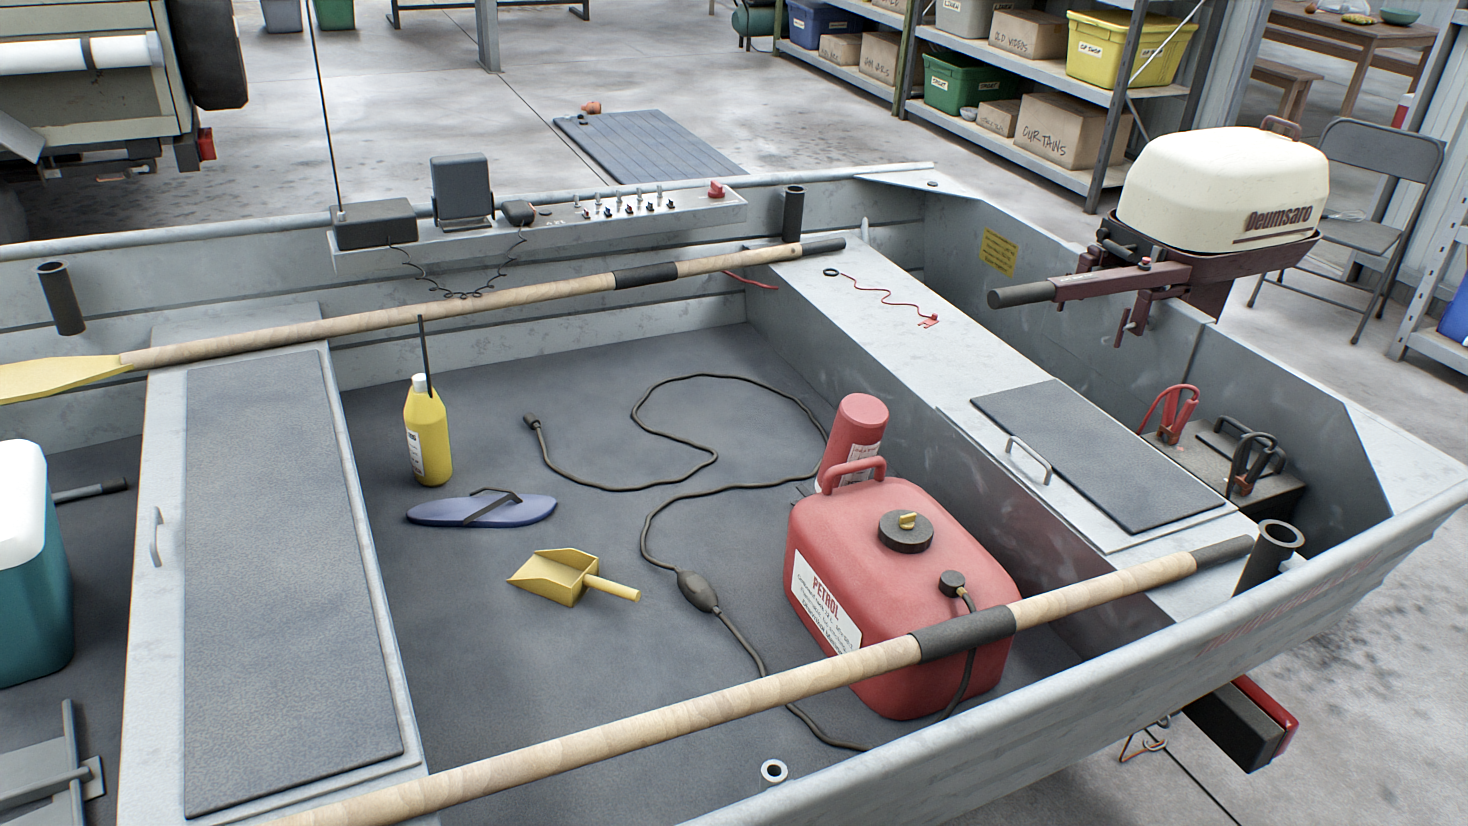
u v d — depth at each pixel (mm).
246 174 5097
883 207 2535
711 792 1303
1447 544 2899
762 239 2445
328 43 7708
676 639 1538
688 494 1843
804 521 1524
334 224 1842
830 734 1394
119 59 3542
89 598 1545
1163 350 1927
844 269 2308
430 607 1570
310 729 1105
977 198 2368
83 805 1218
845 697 1454
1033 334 2285
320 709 1130
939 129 6406
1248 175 1803
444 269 2153
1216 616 1134
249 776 1048
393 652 1222
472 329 2217
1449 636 2560
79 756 1294
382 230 1882
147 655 1195
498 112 6258
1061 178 5307
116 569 1605
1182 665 1260
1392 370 3840
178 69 3851
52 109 3643
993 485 1672
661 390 2174
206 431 1594
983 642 1275
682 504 1830
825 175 2439
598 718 1399
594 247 2279
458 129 5914
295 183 5013
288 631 1231
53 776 1257
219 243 1943
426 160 5404
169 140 3994
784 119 6422
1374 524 1597
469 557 1677
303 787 1050
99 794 1242
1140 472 1623
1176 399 1734
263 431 1602
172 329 1912
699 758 1349
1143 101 5530
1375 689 2389
